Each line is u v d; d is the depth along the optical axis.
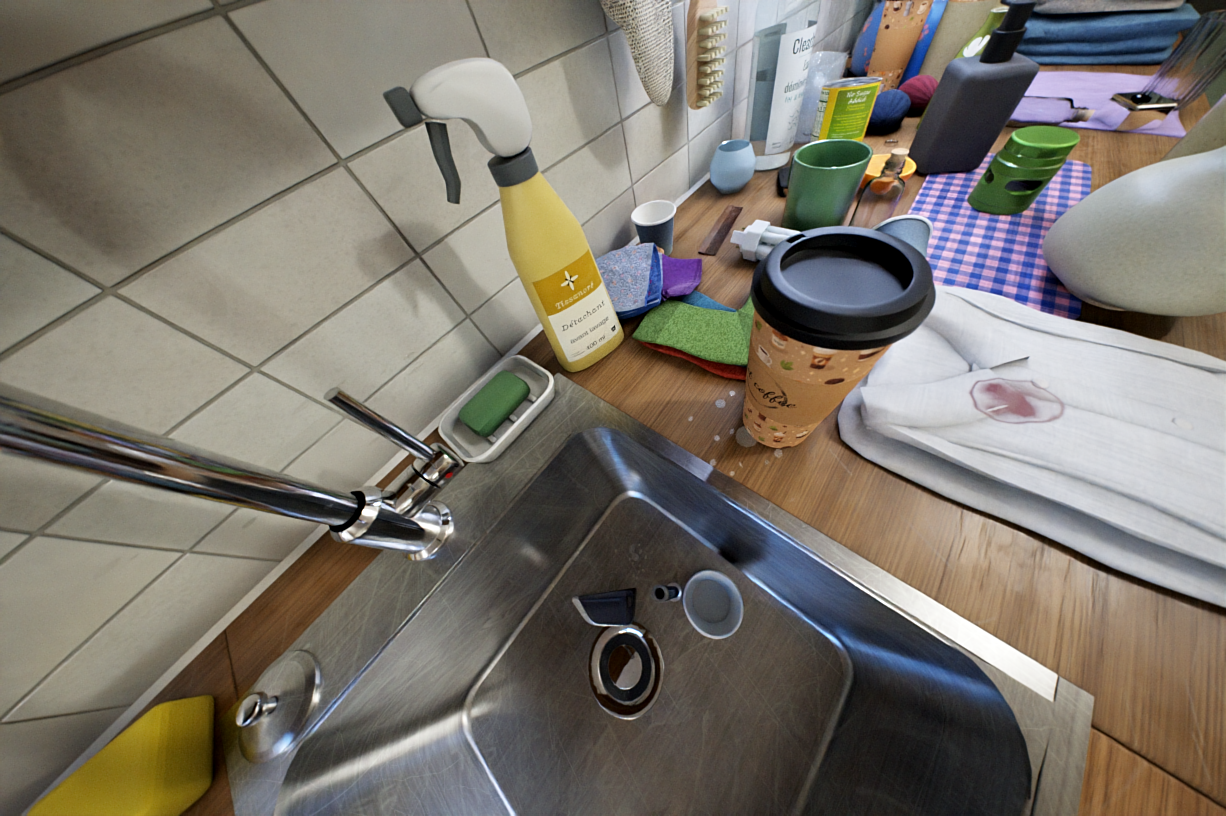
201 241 0.178
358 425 0.292
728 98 0.510
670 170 0.478
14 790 0.198
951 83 0.374
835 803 0.236
